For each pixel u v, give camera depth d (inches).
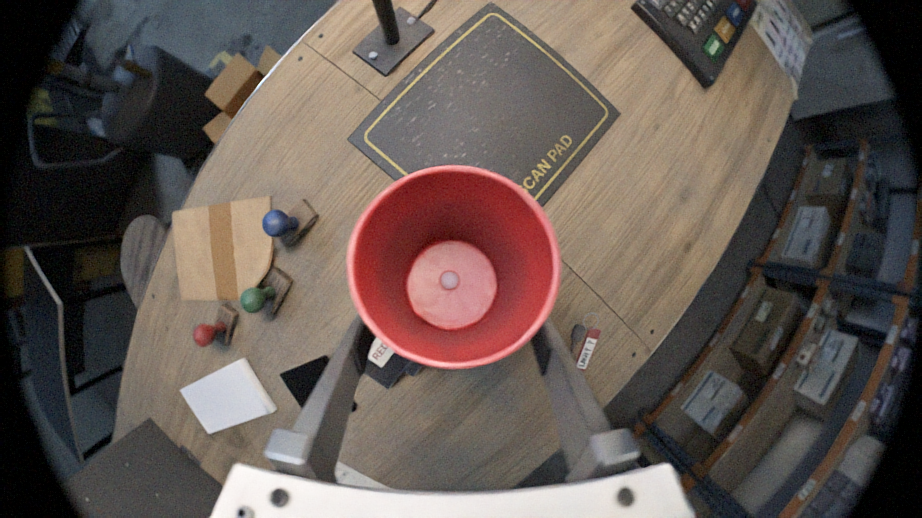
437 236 9.27
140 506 9.76
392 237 7.40
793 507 19.10
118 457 10.93
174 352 15.52
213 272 14.97
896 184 29.82
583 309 16.73
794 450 33.09
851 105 32.65
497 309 8.63
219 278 15.03
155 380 15.65
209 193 14.57
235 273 15.07
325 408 3.81
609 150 15.74
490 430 17.35
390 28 12.50
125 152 38.62
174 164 47.40
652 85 15.38
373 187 15.25
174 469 14.49
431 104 14.78
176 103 30.03
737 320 53.72
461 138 15.09
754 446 36.99
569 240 16.20
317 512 2.29
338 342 16.11
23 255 20.10
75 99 26.55
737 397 45.67
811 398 31.22
